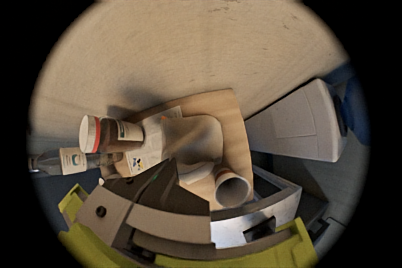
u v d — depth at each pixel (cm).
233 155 21.7
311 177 31.1
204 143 16.6
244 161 21.4
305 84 15.6
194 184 22.2
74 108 7.8
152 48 7.5
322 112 10.7
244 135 21.7
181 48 8.9
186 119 21.0
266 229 15.4
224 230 19.4
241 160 21.5
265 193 62.6
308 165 35.9
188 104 23.5
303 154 22.0
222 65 13.8
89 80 6.1
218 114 22.6
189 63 12.5
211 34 6.9
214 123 19.2
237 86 22.3
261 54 9.8
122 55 6.3
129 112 23.3
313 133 16.2
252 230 17.0
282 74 14.4
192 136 12.2
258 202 22.9
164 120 20.7
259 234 15.0
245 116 65.9
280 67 12.0
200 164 14.2
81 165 11.5
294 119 25.2
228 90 22.7
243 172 21.2
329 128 8.9
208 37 7.5
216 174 20.2
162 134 21.7
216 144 20.2
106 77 8.1
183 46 8.6
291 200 17.3
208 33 6.8
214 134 20.1
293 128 26.8
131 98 17.3
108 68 6.8
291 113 26.2
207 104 23.0
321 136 12.6
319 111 11.9
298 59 7.2
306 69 8.7
